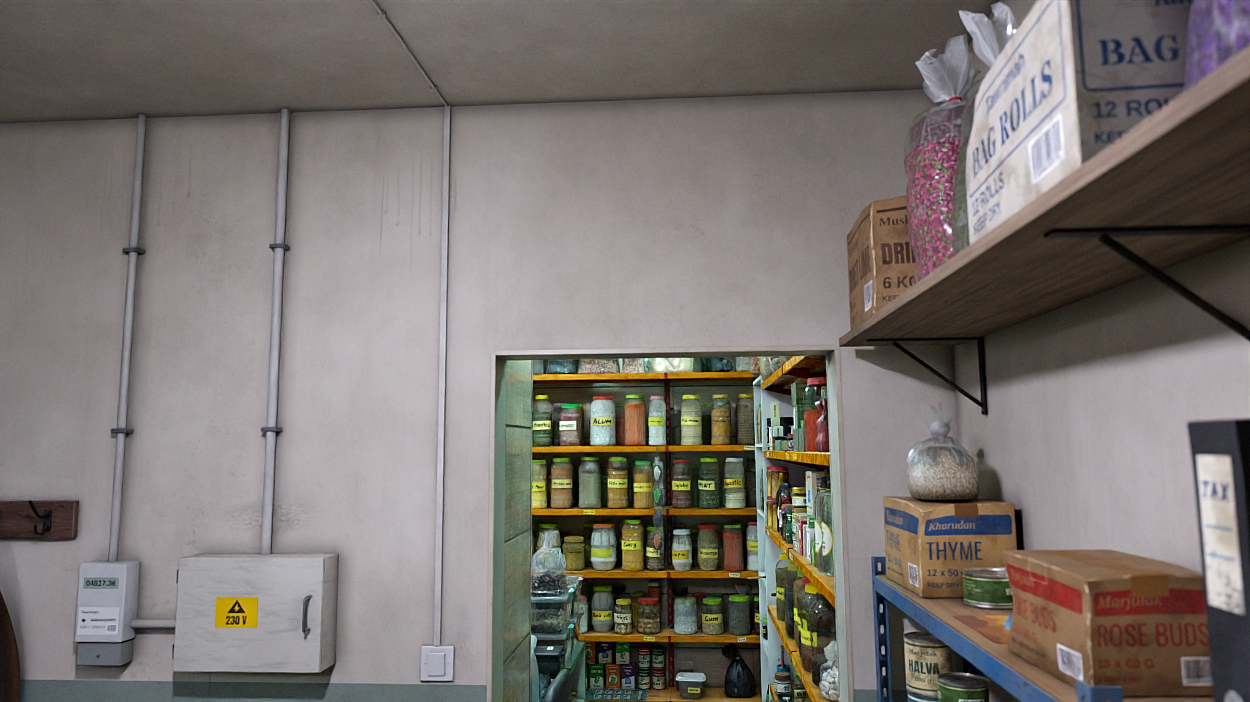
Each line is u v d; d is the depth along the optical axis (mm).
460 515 2185
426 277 2270
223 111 2345
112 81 2149
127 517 2248
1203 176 779
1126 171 763
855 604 2088
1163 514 1210
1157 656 1025
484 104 2311
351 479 2217
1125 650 1027
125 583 2166
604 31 1911
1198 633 1028
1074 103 831
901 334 1873
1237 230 959
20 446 2294
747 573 4873
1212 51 681
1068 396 1505
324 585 2102
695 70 2113
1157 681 1022
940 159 1510
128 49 1979
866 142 2229
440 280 2266
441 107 2327
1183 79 820
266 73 2111
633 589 5220
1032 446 1665
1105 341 1369
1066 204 867
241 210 2332
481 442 2204
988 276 1235
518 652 2474
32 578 2246
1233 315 1049
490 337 2237
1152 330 1231
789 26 1895
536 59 2046
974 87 1961
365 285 2280
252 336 2285
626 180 2263
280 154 2307
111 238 2349
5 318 2343
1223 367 1070
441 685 2136
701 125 2267
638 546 4960
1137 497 1279
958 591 1691
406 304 2265
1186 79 734
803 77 2158
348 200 2313
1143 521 1264
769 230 2219
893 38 1955
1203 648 1026
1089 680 1026
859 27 1902
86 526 2253
